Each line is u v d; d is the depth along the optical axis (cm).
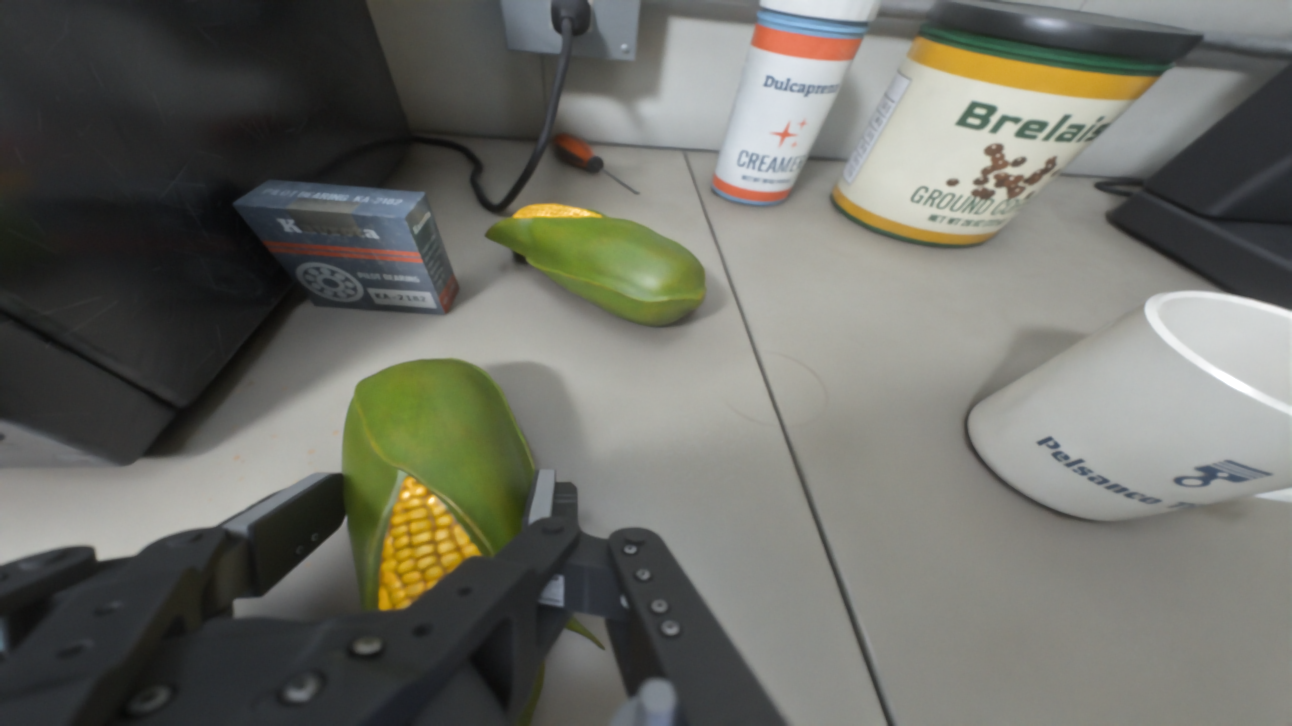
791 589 16.0
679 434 20.5
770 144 33.7
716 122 45.2
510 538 11.8
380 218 19.2
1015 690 14.3
